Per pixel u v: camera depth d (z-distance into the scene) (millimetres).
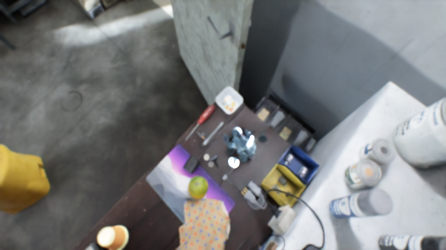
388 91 865
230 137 974
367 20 798
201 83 1845
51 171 1735
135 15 2306
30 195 1565
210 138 982
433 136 648
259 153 962
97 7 2227
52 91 1980
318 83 1157
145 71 2069
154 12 2325
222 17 955
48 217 1619
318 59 1061
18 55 2109
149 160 1778
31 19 2265
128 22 2272
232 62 1067
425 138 671
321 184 739
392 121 820
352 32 864
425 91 810
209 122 1009
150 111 1928
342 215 649
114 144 1819
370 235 684
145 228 851
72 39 2185
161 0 2386
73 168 1746
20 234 1577
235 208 882
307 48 1066
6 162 1358
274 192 837
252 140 979
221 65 1223
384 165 762
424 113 688
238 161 948
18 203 1525
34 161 1651
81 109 1924
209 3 1015
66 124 1873
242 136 968
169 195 893
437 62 728
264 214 876
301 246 671
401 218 703
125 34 2217
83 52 2133
